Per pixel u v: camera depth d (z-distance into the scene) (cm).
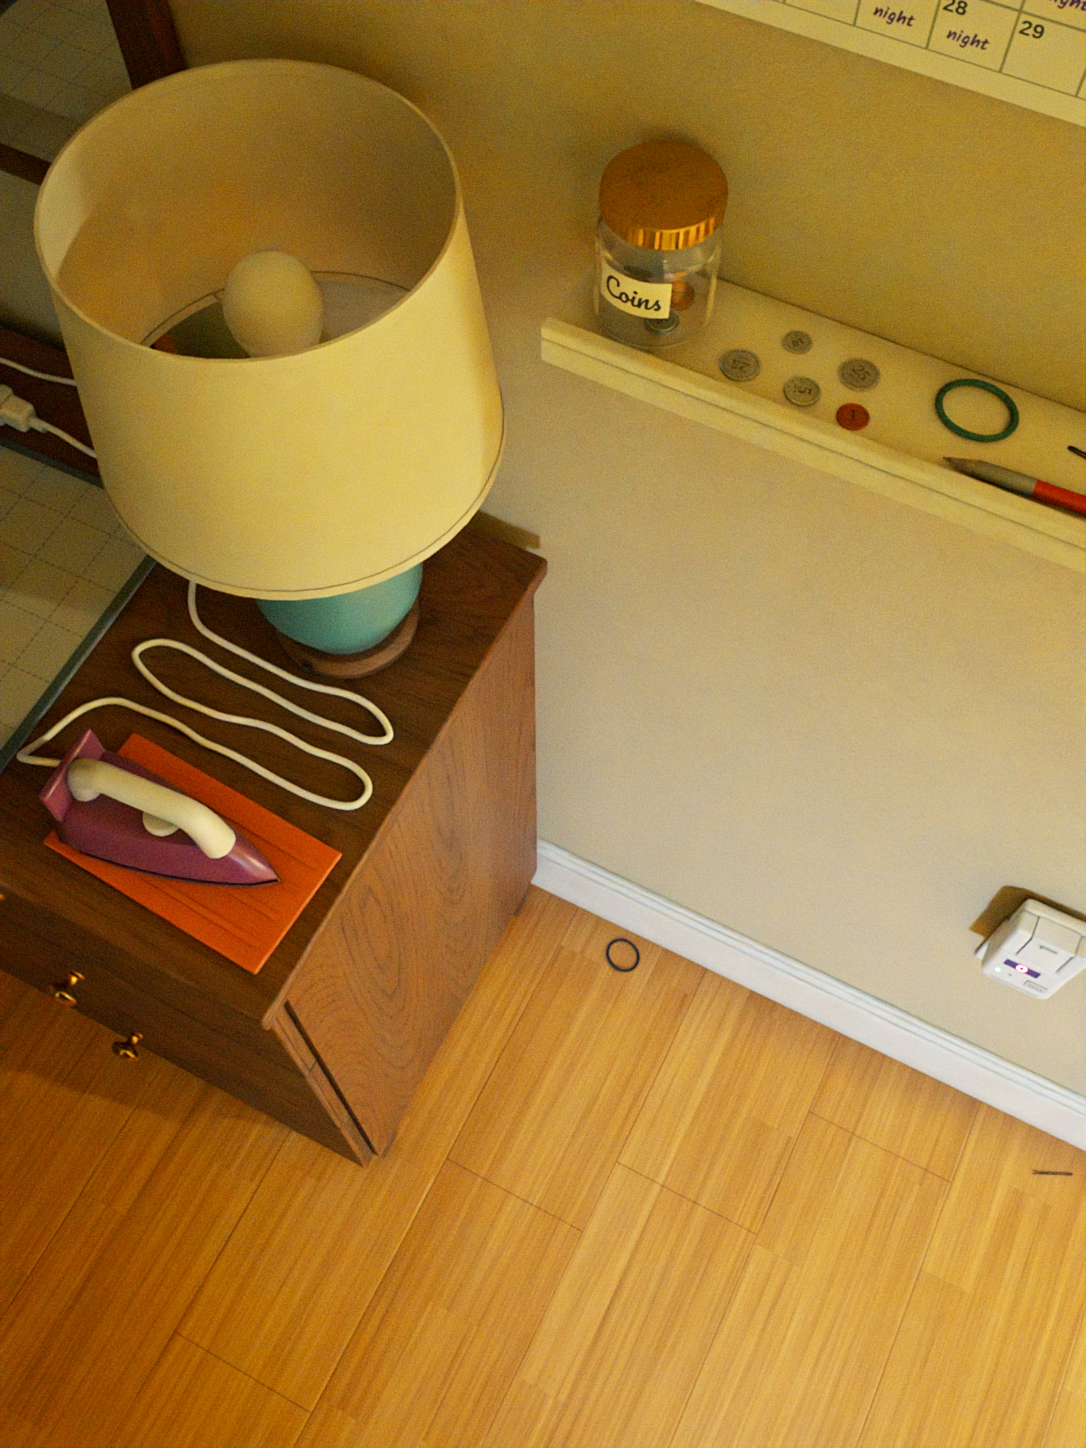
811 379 80.6
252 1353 163.6
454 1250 168.9
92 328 71.6
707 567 110.8
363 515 81.8
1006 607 97.4
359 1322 165.2
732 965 179.5
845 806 132.7
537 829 176.8
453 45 79.7
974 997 155.2
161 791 96.8
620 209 74.2
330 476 78.2
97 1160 173.8
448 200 83.2
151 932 101.9
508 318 97.2
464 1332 164.7
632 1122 175.9
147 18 86.8
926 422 79.4
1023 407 79.9
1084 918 128.6
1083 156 67.1
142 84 92.1
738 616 114.5
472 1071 178.9
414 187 86.2
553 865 180.5
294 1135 175.2
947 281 76.9
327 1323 165.1
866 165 73.3
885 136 71.3
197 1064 155.8
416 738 109.2
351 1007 123.9
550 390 101.7
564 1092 177.6
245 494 78.5
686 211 74.2
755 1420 160.4
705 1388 161.9
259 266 80.0
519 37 77.1
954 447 78.6
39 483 119.9
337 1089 133.9
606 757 149.2
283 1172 173.1
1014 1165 173.5
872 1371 162.7
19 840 105.3
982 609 98.8
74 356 76.9
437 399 79.3
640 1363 163.1
